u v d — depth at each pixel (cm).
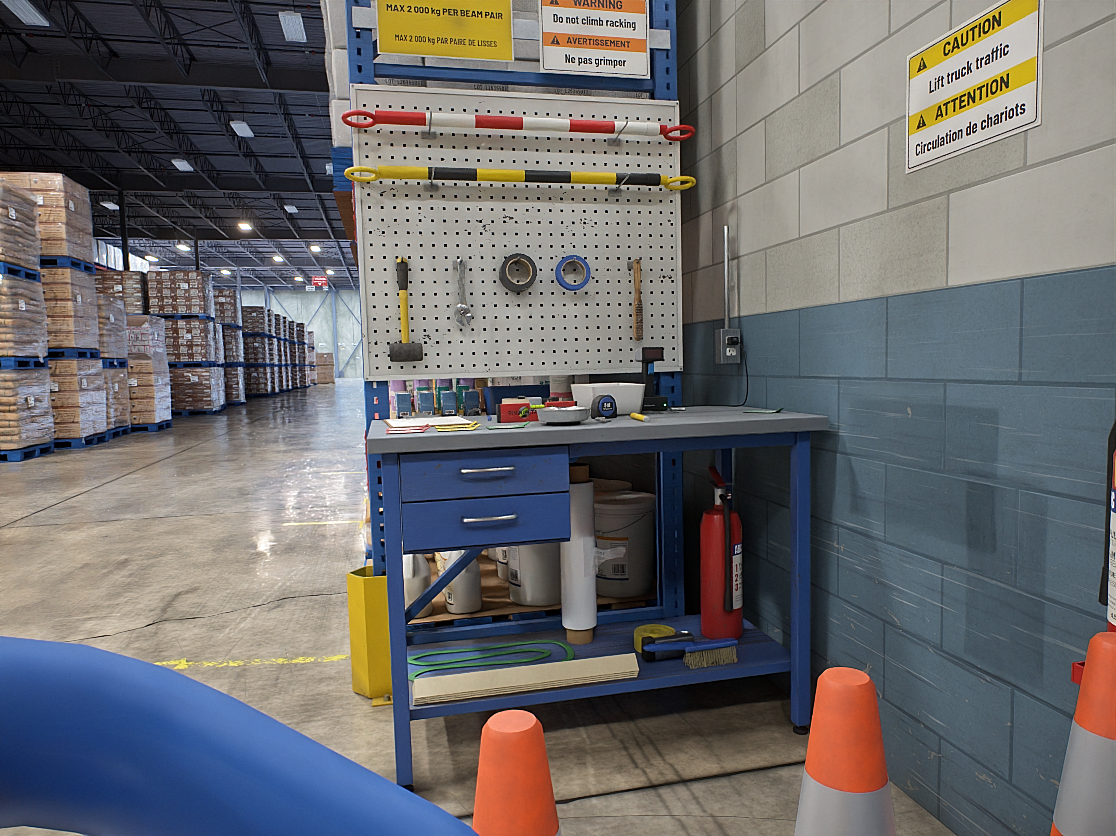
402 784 188.7
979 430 155.6
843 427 202.2
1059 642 139.0
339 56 250.7
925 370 170.4
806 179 214.2
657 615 270.5
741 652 222.9
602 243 251.7
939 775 172.1
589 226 250.3
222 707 13.4
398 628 185.5
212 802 12.4
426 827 14.1
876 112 183.0
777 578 241.1
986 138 150.0
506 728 74.3
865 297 190.5
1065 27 132.1
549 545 283.8
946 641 167.8
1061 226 134.7
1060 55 133.3
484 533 188.1
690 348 301.6
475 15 237.4
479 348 245.1
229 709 13.5
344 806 13.4
